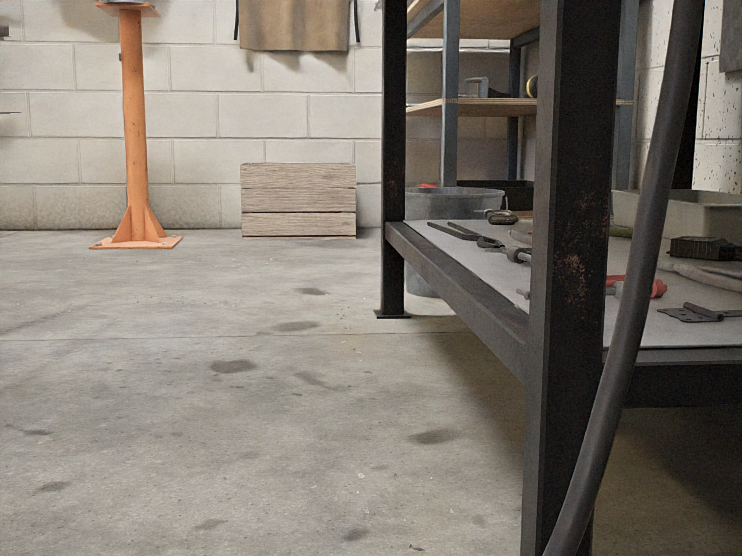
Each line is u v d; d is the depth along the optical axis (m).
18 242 3.157
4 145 3.494
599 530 0.847
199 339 1.645
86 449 1.062
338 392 1.305
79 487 0.946
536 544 0.689
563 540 0.534
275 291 2.165
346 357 1.514
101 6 2.923
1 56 3.433
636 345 0.542
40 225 3.564
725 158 1.929
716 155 1.970
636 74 2.427
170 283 2.279
